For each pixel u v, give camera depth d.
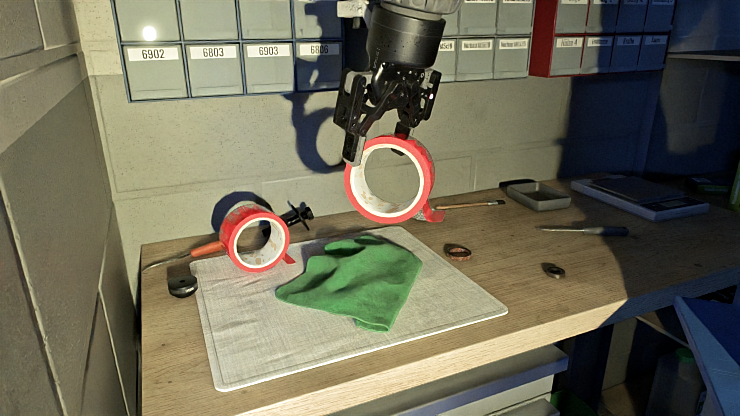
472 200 1.106
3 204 0.288
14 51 0.358
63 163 0.473
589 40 0.987
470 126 1.106
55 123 0.465
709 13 1.294
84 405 0.401
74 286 0.436
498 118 1.130
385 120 1.017
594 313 0.682
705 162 1.488
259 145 0.929
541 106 1.169
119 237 0.858
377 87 0.503
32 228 0.334
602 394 1.627
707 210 1.013
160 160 0.867
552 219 0.993
